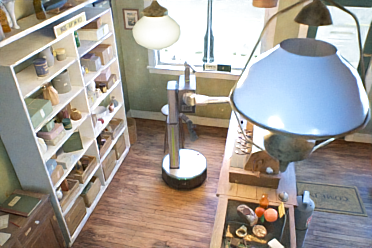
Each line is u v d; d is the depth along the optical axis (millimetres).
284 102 734
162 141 4858
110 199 3864
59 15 2742
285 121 734
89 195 3560
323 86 718
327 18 723
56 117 3121
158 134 5015
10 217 2561
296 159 904
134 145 4778
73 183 3327
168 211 3699
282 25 4128
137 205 3780
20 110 2380
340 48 8531
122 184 4081
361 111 753
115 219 3606
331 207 3710
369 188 3974
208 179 4145
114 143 4062
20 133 2518
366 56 4126
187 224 3539
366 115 795
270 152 931
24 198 2703
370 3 3789
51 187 2813
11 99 2339
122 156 4403
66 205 3132
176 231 3461
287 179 2821
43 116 2625
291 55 755
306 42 864
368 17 11062
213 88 4839
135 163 4428
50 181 2779
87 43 3324
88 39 3415
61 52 2889
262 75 779
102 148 3782
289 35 4178
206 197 3879
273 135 926
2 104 2387
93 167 3610
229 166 2977
